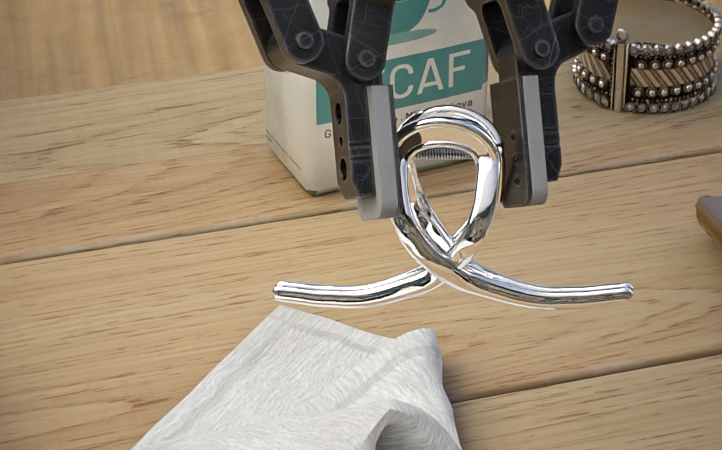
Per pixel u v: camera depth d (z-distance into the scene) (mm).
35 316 778
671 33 962
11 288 795
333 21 598
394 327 771
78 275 803
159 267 808
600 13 604
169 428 710
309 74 589
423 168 871
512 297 605
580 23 602
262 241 824
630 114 918
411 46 837
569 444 708
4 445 708
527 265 808
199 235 829
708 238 826
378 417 637
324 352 750
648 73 909
